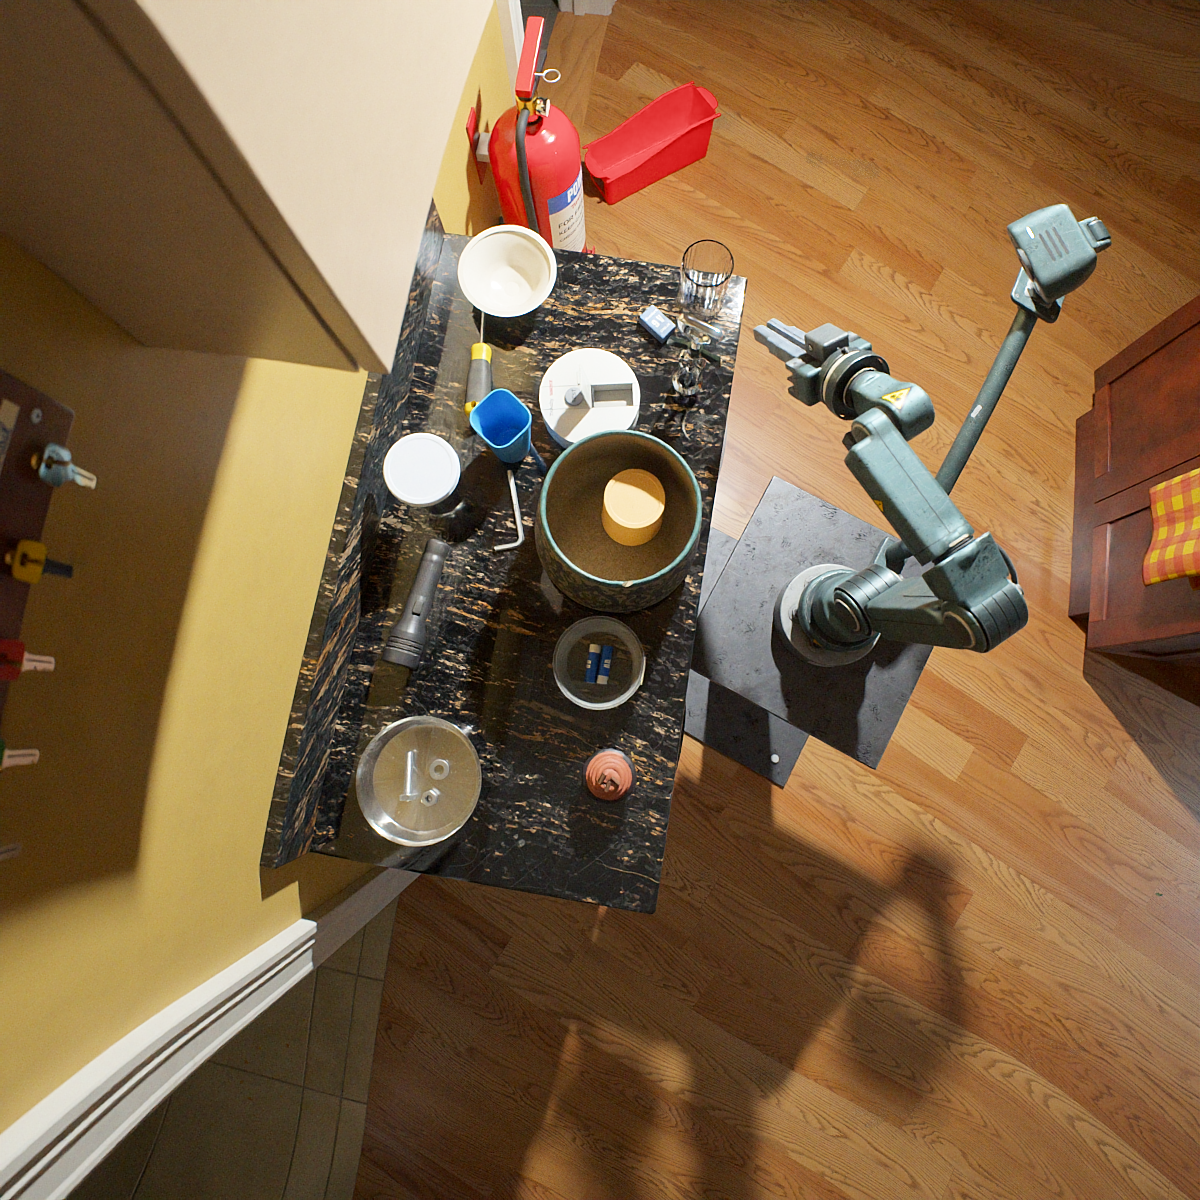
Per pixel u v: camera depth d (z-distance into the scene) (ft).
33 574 1.260
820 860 5.795
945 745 5.932
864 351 2.368
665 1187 5.367
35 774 1.422
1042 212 2.301
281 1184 5.380
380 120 1.292
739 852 5.808
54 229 1.110
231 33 0.807
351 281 1.319
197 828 2.168
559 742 3.021
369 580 3.134
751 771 5.907
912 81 6.979
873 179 6.767
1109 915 5.679
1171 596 4.708
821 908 5.736
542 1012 5.621
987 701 5.986
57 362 1.328
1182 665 6.014
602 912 5.741
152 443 1.707
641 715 3.036
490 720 3.037
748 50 7.027
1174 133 6.881
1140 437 5.302
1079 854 5.772
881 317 6.533
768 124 6.867
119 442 1.582
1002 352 2.863
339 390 2.710
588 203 6.729
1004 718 5.963
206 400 1.903
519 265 3.321
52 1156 1.637
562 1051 5.569
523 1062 5.555
